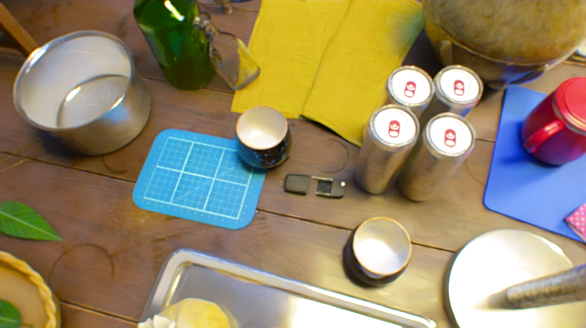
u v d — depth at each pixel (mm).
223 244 527
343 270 509
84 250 528
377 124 432
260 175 564
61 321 490
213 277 509
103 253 526
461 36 506
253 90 628
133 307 497
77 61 605
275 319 486
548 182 547
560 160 528
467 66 544
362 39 658
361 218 538
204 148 585
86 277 513
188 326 412
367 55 650
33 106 554
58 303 487
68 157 588
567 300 367
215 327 431
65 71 604
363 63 643
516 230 500
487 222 530
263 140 576
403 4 695
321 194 544
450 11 502
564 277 362
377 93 619
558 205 533
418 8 691
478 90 450
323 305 491
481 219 532
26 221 539
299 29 678
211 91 631
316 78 619
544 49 478
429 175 461
